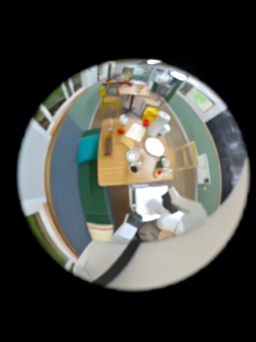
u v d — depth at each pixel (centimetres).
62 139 41.4
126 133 59.5
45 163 24.8
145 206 68.5
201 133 111.4
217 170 86.2
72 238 31.7
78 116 61.8
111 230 67.7
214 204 87.0
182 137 176.4
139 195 68.4
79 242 37.5
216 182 90.1
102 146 54.4
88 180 75.8
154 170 61.1
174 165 101.3
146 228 128.6
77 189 72.0
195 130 128.5
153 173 59.5
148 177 59.5
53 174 34.1
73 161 67.1
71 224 41.8
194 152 67.3
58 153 39.5
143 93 77.0
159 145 64.0
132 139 60.0
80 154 67.4
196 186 163.6
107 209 77.3
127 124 60.8
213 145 84.7
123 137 58.6
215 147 80.2
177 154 161.2
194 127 127.3
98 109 131.6
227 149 42.2
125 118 50.6
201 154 134.0
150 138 61.8
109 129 47.8
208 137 92.7
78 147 68.6
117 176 54.8
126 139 55.9
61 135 38.1
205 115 66.0
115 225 109.2
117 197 124.6
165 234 88.7
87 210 71.4
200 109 68.7
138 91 71.0
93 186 76.5
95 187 76.9
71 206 52.9
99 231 62.2
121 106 145.9
